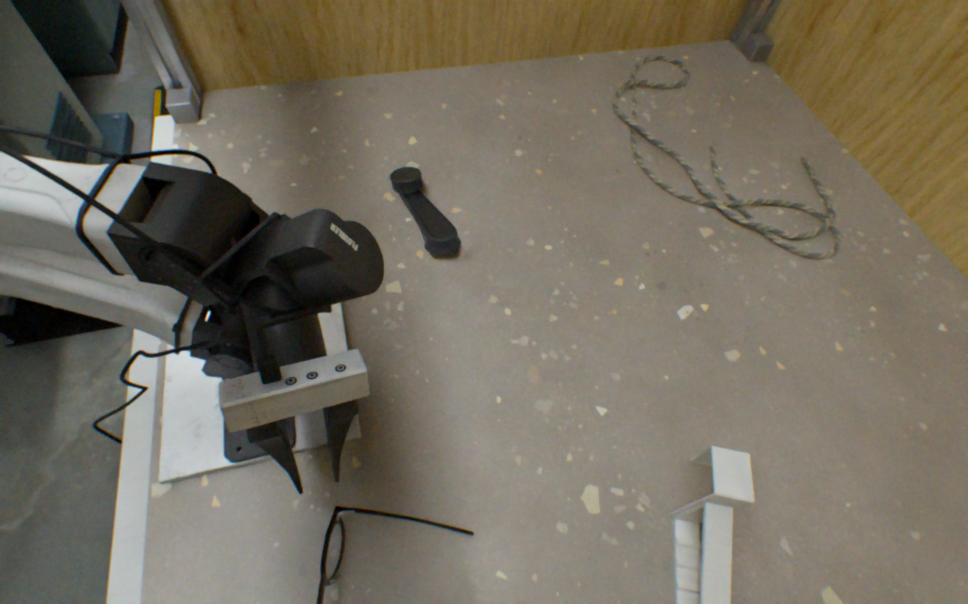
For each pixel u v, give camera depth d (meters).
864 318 0.684
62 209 0.326
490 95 0.890
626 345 0.638
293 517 0.508
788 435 0.588
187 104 0.778
